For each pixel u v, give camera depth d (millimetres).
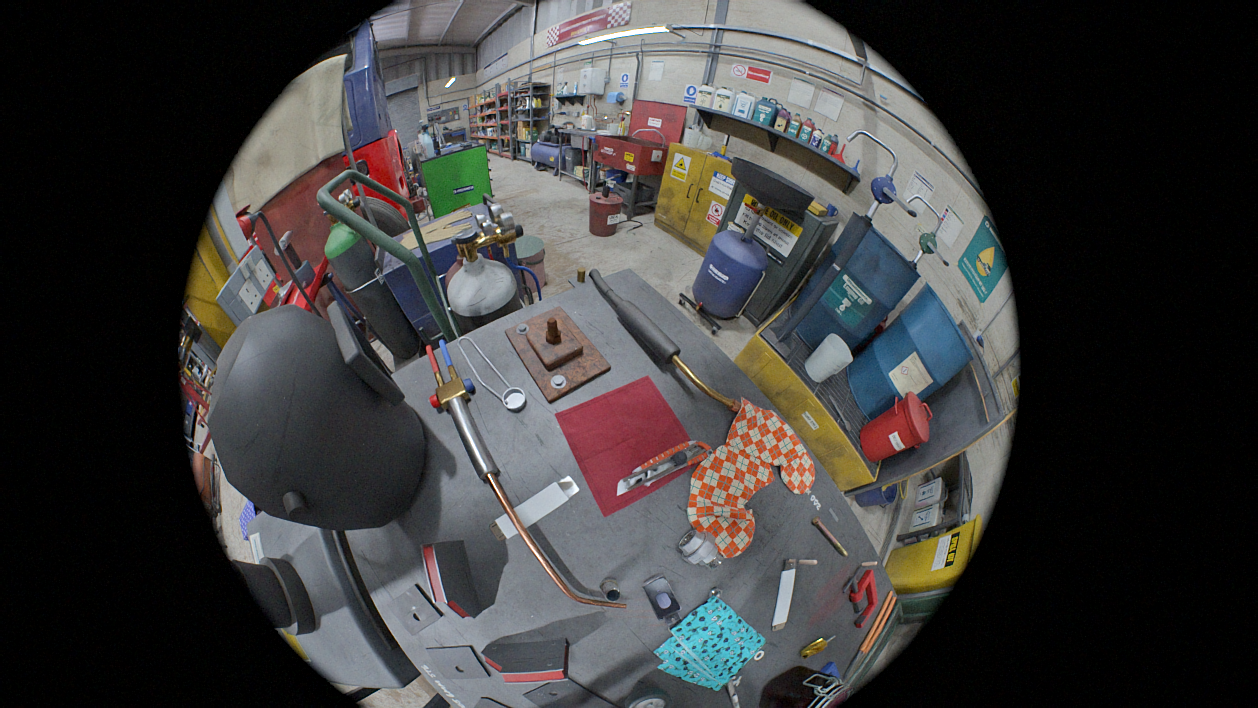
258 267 133
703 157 1602
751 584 235
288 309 108
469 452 303
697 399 408
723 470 336
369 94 529
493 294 571
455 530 261
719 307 1533
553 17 1359
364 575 179
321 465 113
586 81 1974
